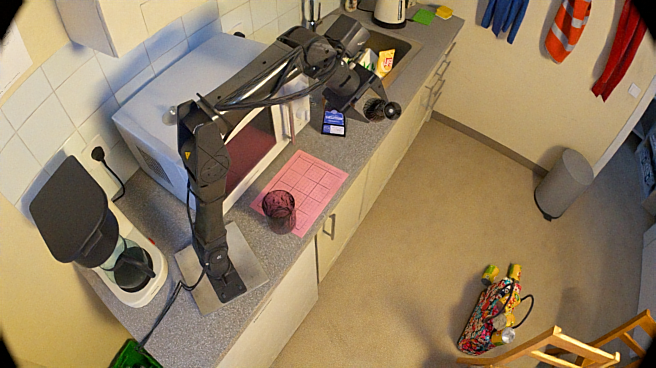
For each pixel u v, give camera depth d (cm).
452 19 158.5
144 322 70.9
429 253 180.0
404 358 147.6
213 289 76.6
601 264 169.1
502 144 216.6
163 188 93.9
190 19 86.2
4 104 42.2
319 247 119.3
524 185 206.6
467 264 175.7
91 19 38.7
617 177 213.9
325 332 155.9
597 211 194.0
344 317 160.5
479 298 161.1
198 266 79.8
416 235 186.3
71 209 51.6
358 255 179.7
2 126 43.9
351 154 101.4
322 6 146.0
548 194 183.2
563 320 150.8
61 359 83.3
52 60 51.1
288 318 122.7
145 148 72.8
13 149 49.7
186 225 87.2
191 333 70.6
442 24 153.4
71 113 64.5
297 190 93.7
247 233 86.4
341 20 55.2
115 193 92.5
